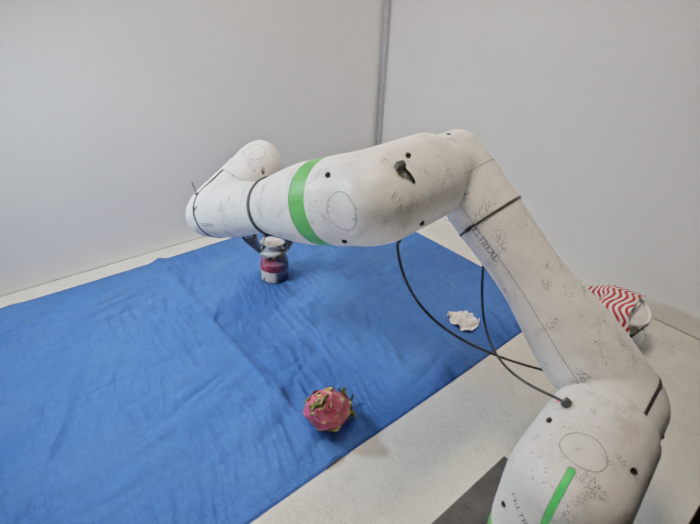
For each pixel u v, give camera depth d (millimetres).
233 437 822
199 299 1166
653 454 535
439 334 1083
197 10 1165
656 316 1161
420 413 883
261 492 736
